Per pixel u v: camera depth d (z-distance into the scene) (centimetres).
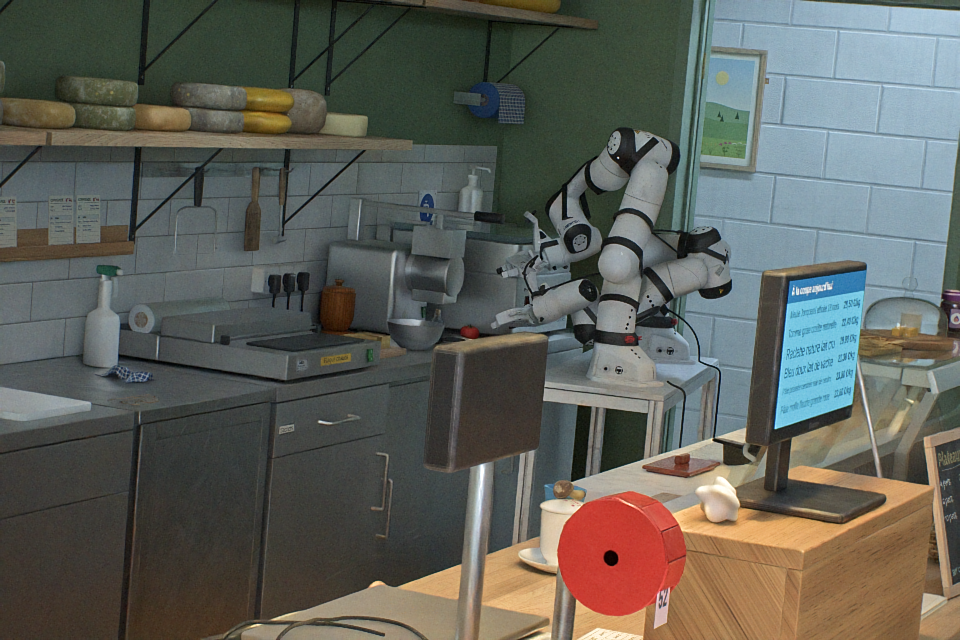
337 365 602.4
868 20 917.9
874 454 404.0
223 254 657.0
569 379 655.1
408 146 672.9
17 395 513.9
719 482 302.0
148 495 526.9
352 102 715.3
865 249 924.3
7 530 480.0
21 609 488.1
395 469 644.0
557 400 646.0
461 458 256.5
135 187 611.8
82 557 506.1
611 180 672.6
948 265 753.8
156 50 614.7
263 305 680.8
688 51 787.1
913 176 914.2
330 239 712.4
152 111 573.3
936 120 908.9
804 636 291.1
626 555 246.6
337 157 709.9
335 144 633.4
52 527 494.4
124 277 613.5
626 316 657.6
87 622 511.1
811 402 315.5
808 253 934.5
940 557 385.3
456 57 776.5
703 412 735.8
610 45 799.0
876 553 318.0
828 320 317.8
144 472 524.2
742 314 948.0
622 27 796.7
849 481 341.6
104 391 542.5
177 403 534.1
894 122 916.1
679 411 962.5
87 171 592.3
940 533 385.0
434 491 668.5
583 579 248.9
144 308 602.8
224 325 591.4
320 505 602.0
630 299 658.8
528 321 678.4
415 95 753.0
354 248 697.0
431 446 255.8
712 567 291.6
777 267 940.4
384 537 636.8
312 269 704.6
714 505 299.0
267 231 677.5
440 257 694.4
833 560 298.8
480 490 265.6
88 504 505.6
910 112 913.1
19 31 560.6
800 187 934.1
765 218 941.2
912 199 914.9
